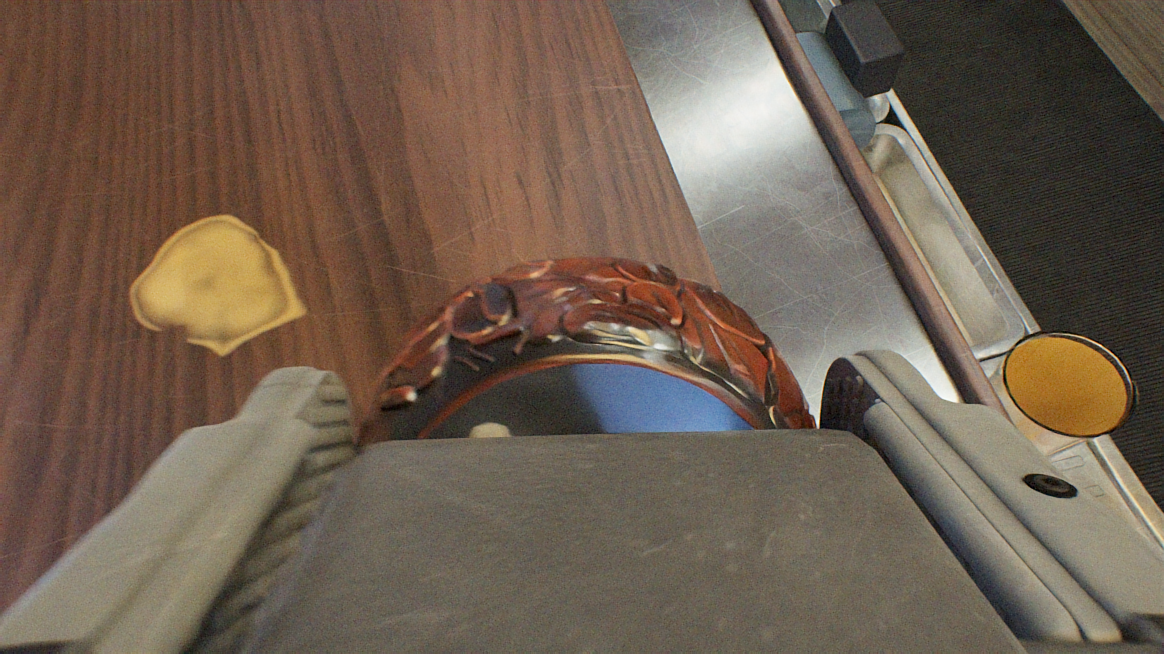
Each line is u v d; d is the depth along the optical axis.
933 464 0.101
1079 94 1.808
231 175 0.514
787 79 0.548
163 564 0.086
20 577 0.407
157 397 0.446
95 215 0.508
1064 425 0.645
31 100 0.555
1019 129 1.780
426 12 0.566
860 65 0.745
